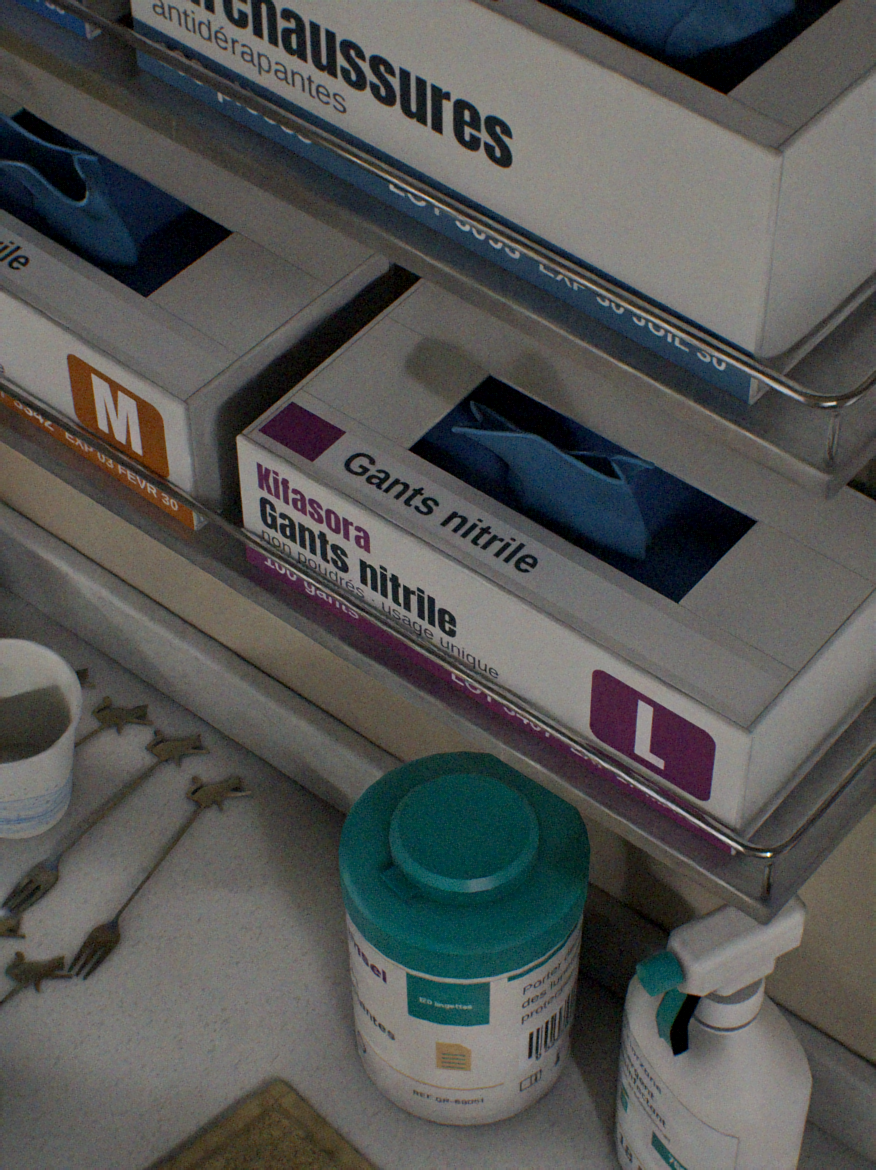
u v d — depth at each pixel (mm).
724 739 979
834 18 818
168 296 1117
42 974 1426
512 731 1062
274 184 930
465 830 1265
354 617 1091
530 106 835
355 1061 1394
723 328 838
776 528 1033
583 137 827
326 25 877
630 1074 1280
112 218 1125
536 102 832
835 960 1291
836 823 1033
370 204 915
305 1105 1372
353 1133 1367
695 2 821
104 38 974
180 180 1163
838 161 812
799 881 1021
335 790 1481
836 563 1021
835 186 819
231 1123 1366
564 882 1265
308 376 1086
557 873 1268
